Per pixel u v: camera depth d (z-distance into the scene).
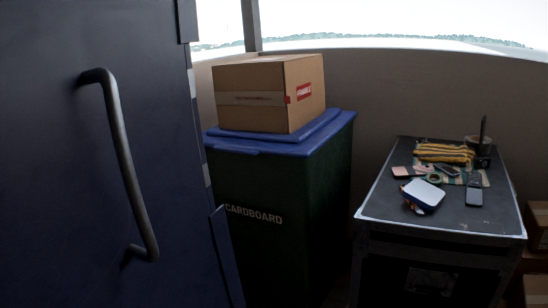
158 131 0.451
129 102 0.393
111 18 0.340
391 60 1.350
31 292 0.234
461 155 0.981
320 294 1.314
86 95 0.324
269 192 1.063
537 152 1.088
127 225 0.396
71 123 0.306
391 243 0.764
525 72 1.021
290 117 1.017
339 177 1.261
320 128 1.121
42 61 0.256
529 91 1.036
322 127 1.141
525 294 0.749
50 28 0.257
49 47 0.261
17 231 0.231
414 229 0.718
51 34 0.260
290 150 0.943
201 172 0.558
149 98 0.428
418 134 1.400
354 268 0.852
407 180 0.953
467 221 0.689
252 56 1.642
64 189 0.299
